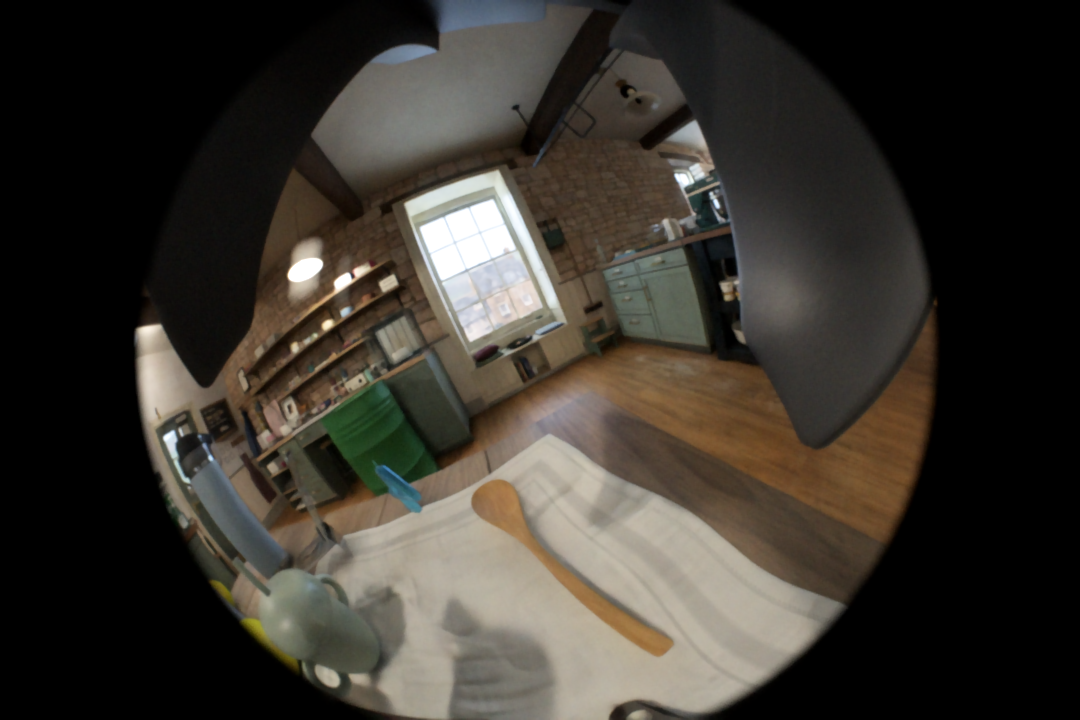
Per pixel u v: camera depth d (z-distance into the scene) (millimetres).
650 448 191
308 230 1612
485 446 1840
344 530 196
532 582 110
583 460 215
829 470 320
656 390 1564
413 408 1765
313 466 1468
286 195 924
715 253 1146
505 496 200
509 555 138
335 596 82
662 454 177
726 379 1243
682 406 1270
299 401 1882
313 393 1968
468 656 53
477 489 215
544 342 2680
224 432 992
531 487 208
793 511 60
